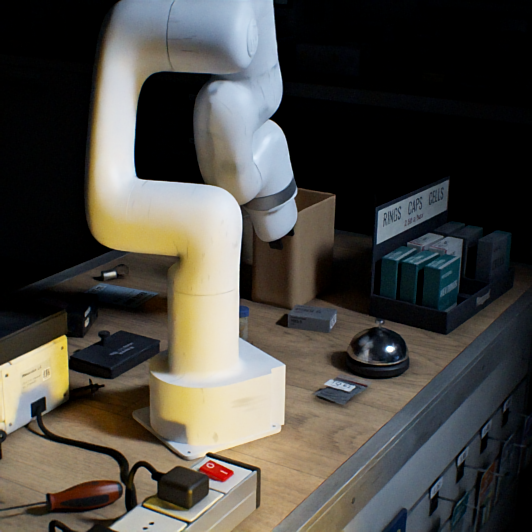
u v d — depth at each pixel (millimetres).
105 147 1124
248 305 1585
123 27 1114
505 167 3441
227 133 1230
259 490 1042
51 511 1034
